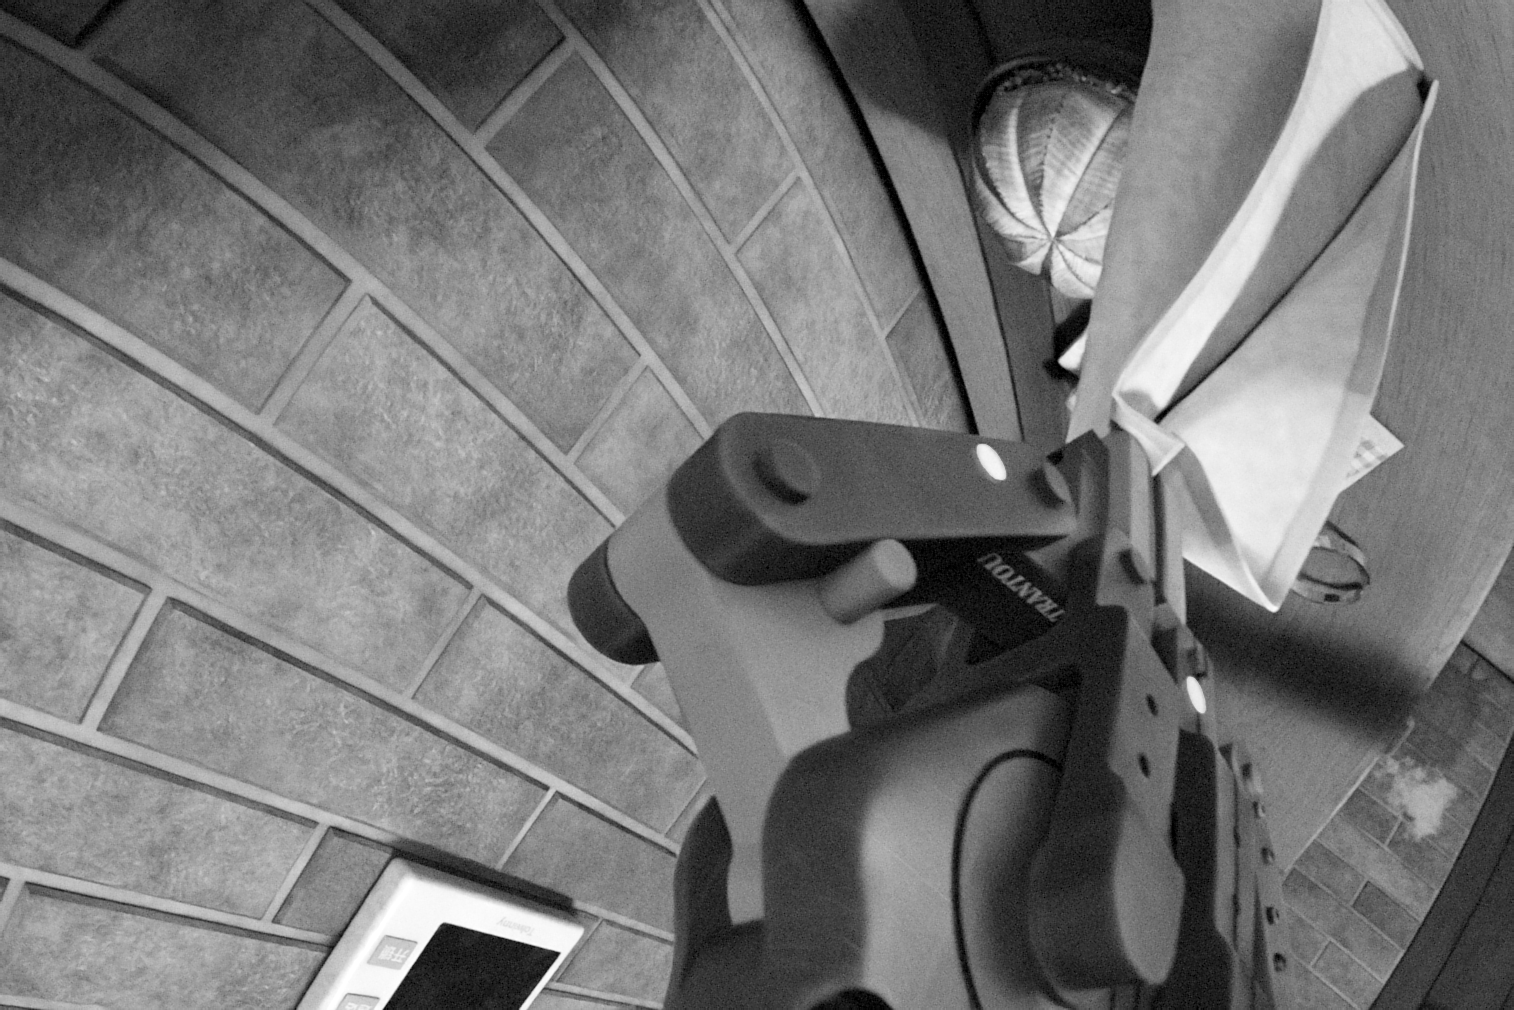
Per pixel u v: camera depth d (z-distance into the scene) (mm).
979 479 73
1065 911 61
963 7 195
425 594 397
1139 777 68
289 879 462
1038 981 64
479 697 461
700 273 363
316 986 509
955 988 59
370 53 220
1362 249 78
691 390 410
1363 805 1235
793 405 457
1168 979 74
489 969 582
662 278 354
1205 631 530
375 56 222
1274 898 96
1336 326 82
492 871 567
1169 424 108
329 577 360
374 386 314
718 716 68
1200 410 102
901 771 60
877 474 65
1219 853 75
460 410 344
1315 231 91
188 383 274
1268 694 526
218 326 263
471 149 268
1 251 201
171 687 346
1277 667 486
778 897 59
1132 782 67
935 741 64
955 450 72
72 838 358
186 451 286
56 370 238
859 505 62
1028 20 185
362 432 325
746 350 411
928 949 58
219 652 350
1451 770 1116
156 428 274
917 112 281
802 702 66
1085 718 71
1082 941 60
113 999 426
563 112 271
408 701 438
